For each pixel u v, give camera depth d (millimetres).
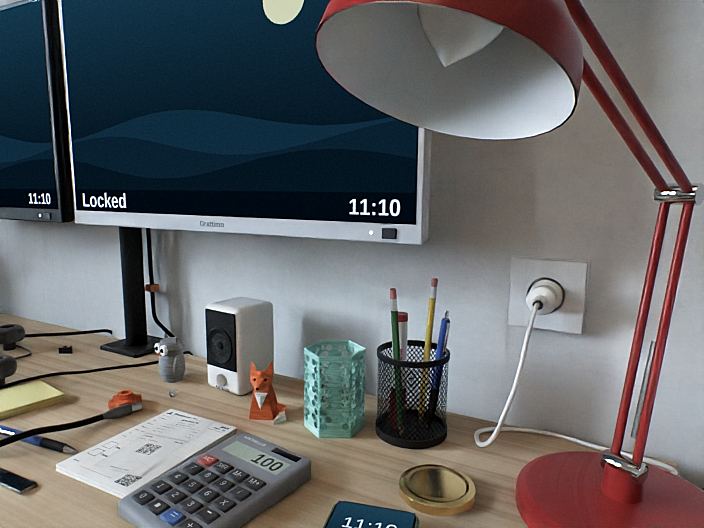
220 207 609
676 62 501
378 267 689
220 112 590
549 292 534
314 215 547
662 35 504
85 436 568
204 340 867
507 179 593
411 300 672
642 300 429
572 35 216
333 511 423
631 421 563
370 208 513
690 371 529
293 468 471
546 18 205
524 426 621
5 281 1148
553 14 207
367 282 700
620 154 534
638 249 538
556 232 575
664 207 423
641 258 537
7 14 763
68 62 709
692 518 402
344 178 523
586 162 551
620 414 433
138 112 656
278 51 542
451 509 432
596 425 581
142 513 414
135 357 831
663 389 544
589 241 559
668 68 505
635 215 535
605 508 412
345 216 529
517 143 582
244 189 588
